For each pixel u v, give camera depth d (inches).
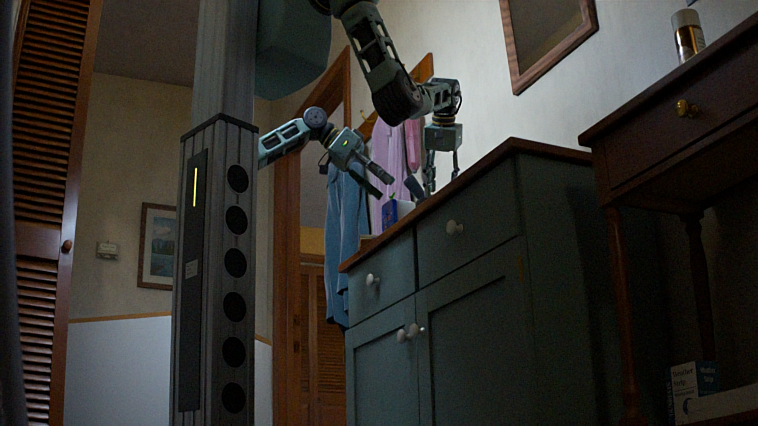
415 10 123.13
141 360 106.92
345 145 85.52
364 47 72.00
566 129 83.93
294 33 73.58
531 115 90.47
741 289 59.11
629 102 56.01
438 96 78.12
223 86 69.08
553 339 59.77
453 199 72.42
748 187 57.24
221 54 70.52
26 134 107.08
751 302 57.95
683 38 60.07
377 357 83.80
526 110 91.54
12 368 20.45
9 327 20.77
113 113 178.09
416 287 77.66
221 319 62.05
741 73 46.84
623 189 56.98
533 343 59.01
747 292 58.48
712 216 63.07
